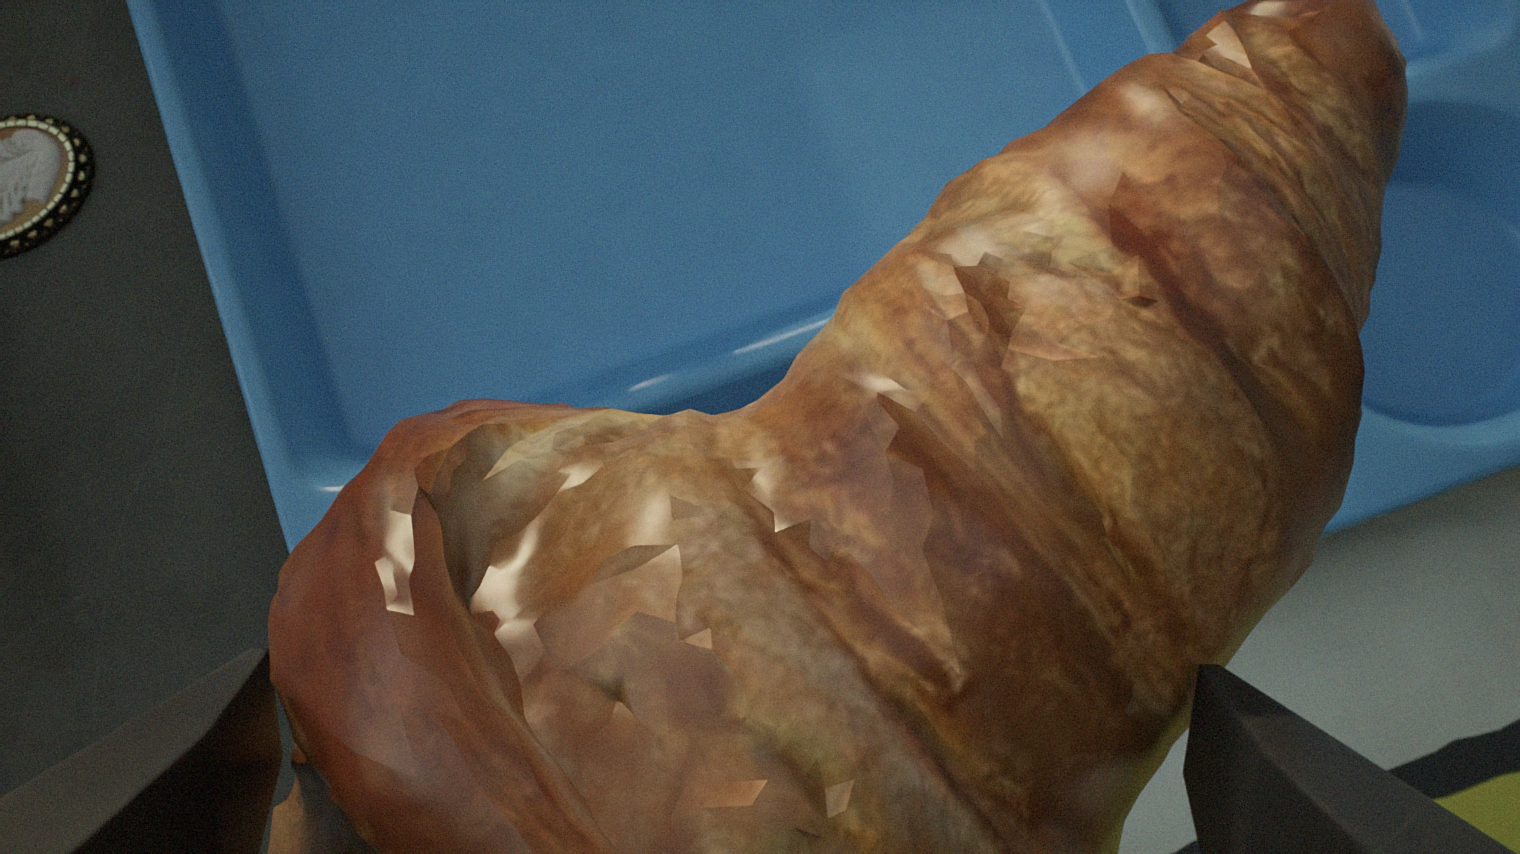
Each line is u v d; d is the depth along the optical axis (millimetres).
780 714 107
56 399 340
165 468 336
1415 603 323
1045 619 113
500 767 103
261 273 330
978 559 113
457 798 102
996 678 113
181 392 340
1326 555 325
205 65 344
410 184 346
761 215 343
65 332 343
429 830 102
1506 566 324
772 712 107
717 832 105
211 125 337
